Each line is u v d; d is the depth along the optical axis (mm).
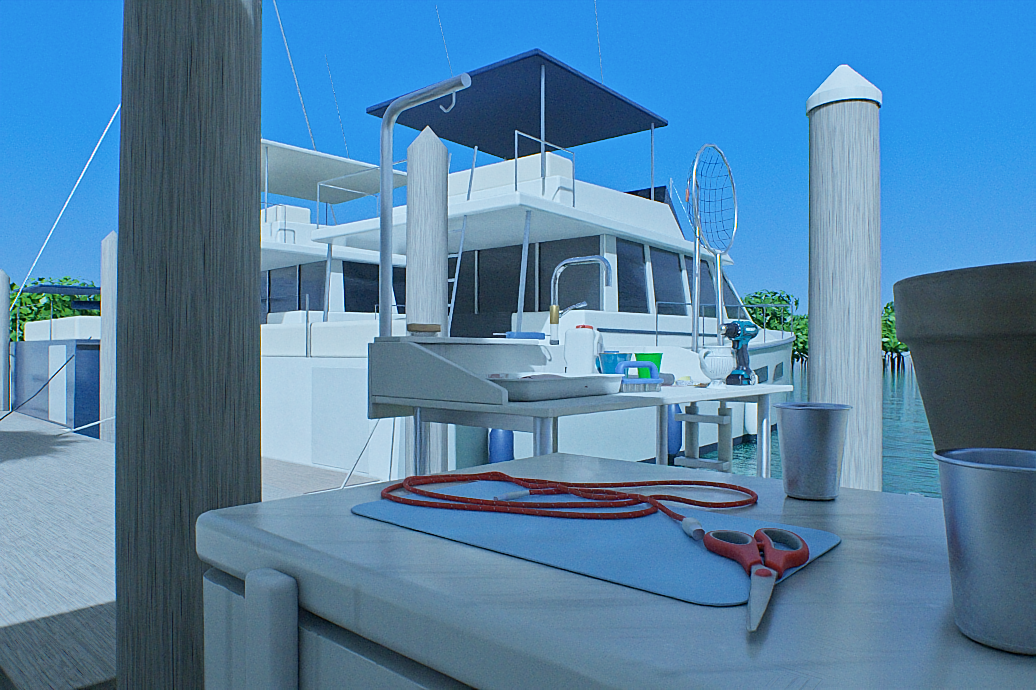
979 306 444
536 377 1590
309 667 542
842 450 740
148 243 1429
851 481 2958
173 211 1430
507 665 401
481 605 434
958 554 377
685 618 412
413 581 479
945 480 384
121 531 1455
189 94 1440
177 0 1434
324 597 527
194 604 1439
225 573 679
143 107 1434
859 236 2961
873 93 2969
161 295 1427
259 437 1595
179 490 1430
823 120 3034
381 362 1687
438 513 671
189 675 1433
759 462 2275
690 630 394
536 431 1424
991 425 458
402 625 465
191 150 1441
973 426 471
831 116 3006
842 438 736
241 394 1518
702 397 1813
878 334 2993
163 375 1425
